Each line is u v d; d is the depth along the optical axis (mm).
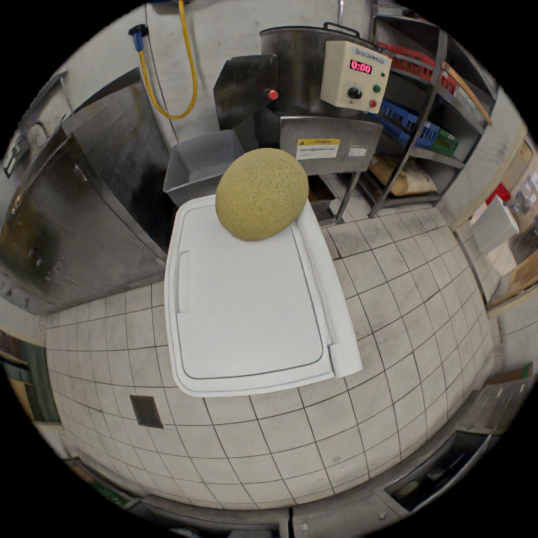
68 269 425
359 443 485
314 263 288
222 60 408
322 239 307
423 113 372
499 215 617
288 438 537
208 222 347
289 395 642
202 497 269
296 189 237
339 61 212
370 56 173
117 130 289
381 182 998
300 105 418
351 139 518
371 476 333
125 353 686
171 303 272
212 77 480
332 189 1189
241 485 370
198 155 772
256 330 255
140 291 855
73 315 740
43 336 547
